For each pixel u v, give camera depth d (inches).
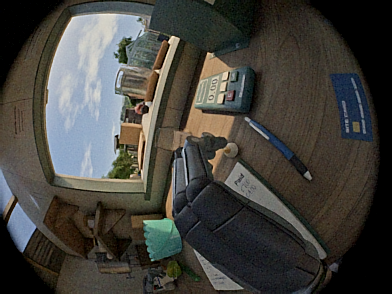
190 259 10.79
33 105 4.55
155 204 22.71
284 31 2.47
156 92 17.29
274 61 4.20
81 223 16.26
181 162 4.05
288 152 3.96
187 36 7.62
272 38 3.60
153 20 5.15
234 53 7.19
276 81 4.48
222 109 8.03
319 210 2.09
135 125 32.53
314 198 2.53
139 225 17.73
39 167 7.96
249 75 5.48
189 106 14.48
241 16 3.82
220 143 4.33
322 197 2.15
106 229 13.68
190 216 2.30
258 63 5.34
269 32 3.54
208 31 6.13
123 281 22.20
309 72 2.40
